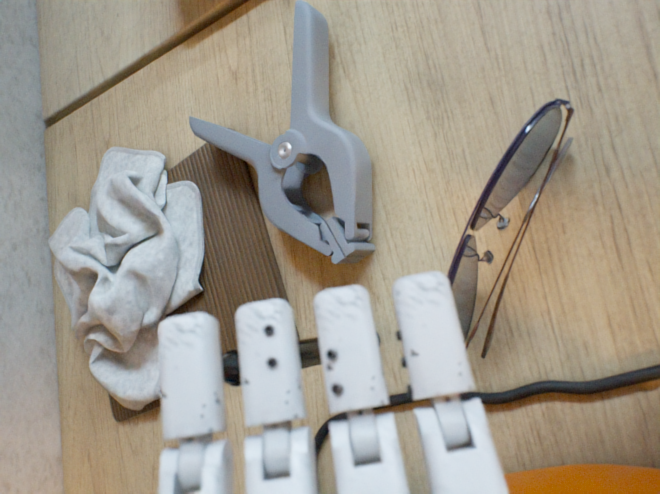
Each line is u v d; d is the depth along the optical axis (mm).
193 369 119
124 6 495
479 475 103
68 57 545
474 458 105
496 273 283
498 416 278
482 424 109
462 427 110
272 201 336
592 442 252
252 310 123
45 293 531
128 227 414
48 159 554
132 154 468
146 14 475
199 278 407
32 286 522
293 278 360
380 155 329
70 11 549
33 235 534
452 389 112
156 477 425
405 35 325
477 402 114
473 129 296
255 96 392
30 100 566
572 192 265
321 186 352
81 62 530
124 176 405
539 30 279
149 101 464
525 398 271
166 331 123
